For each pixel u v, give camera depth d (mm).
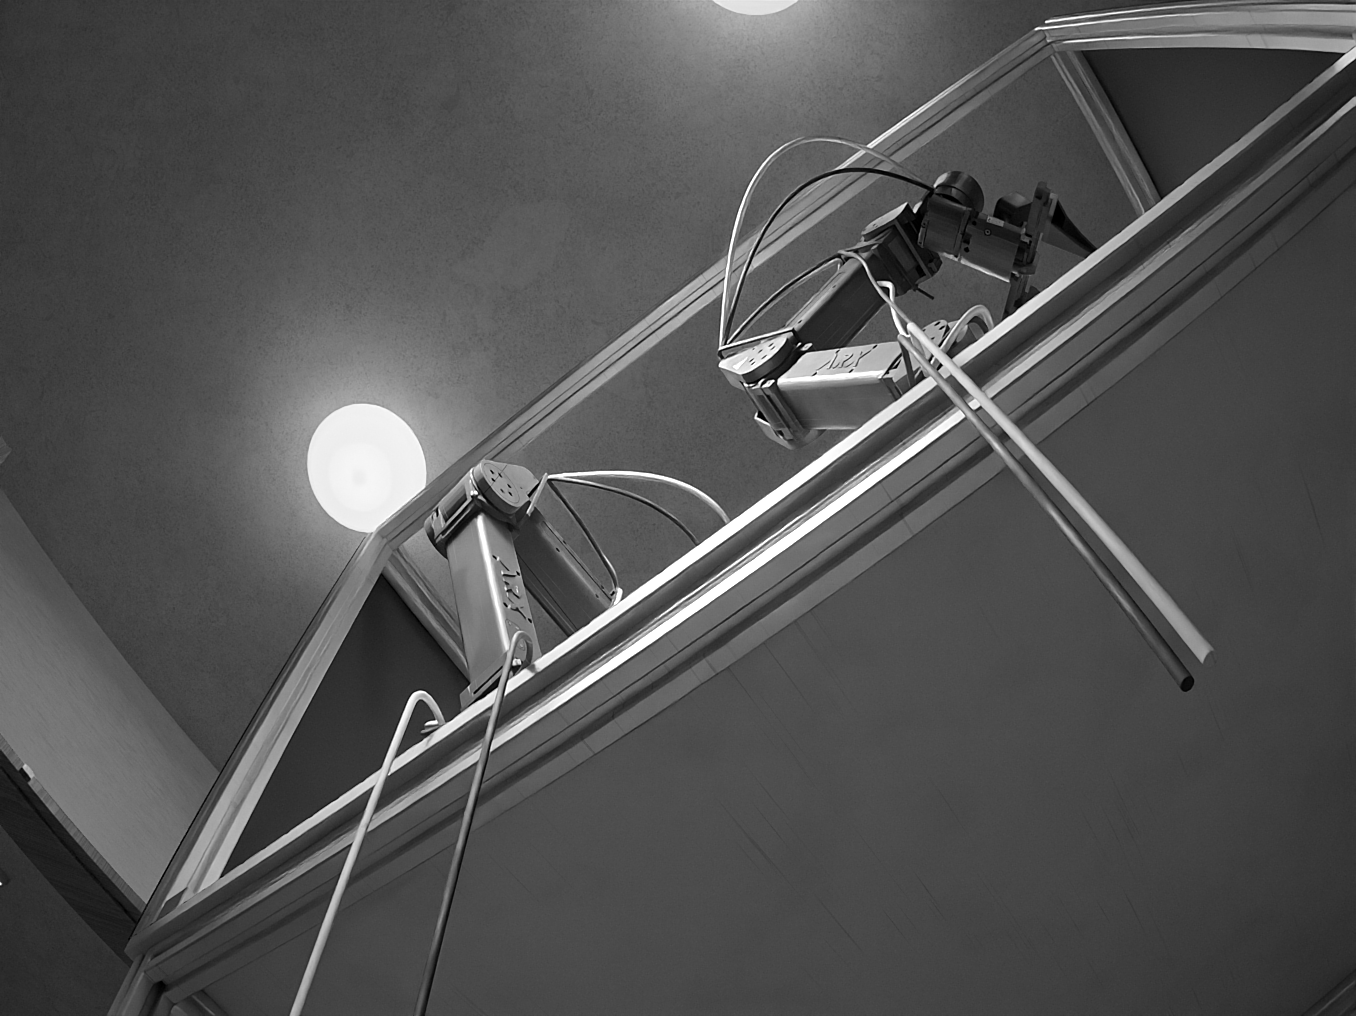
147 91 2422
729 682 668
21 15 2325
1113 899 730
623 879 724
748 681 668
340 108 2448
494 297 2603
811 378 882
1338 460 605
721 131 2453
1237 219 519
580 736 642
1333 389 588
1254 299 572
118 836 2549
